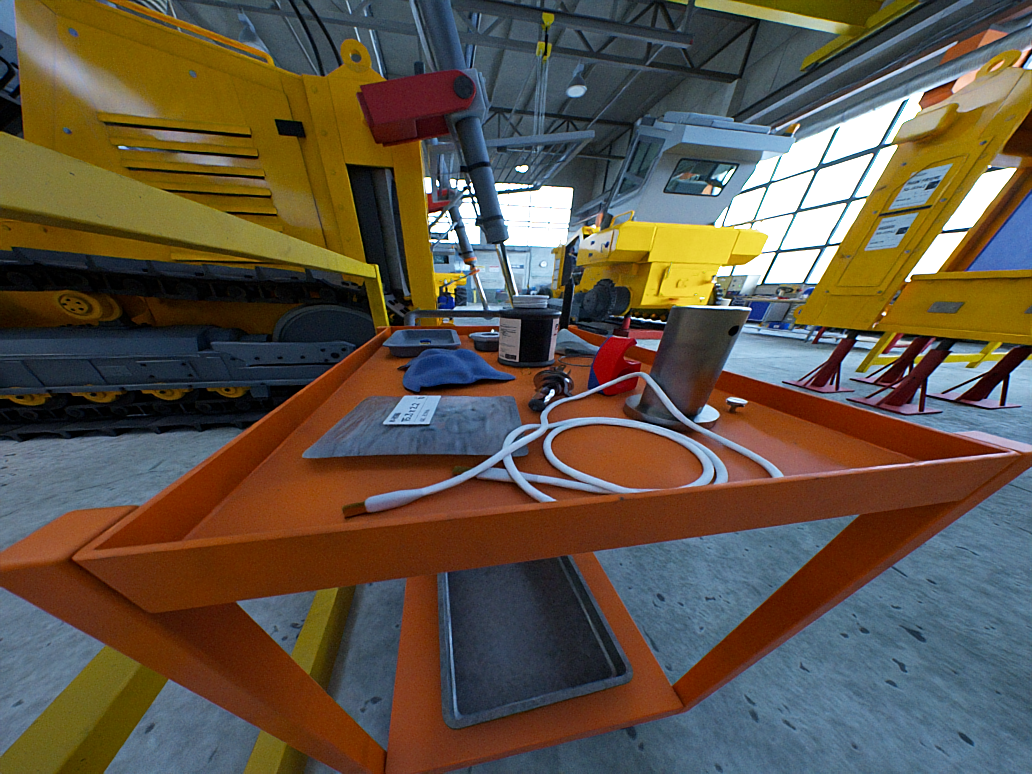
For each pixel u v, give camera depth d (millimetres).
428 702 458
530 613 584
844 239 2164
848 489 155
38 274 1293
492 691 469
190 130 1537
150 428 1627
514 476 163
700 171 4040
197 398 1672
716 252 4353
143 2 1436
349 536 111
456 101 1289
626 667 471
